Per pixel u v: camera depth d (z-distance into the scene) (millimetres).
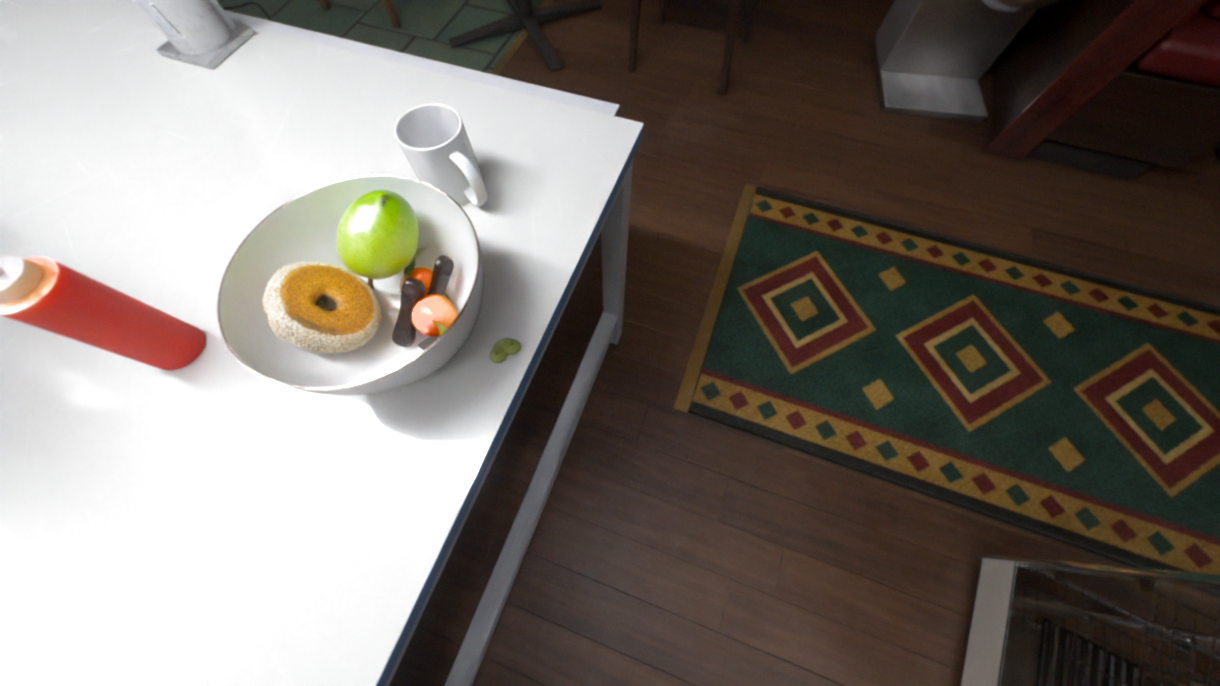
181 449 444
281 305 395
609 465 1188
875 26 1989
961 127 1715
